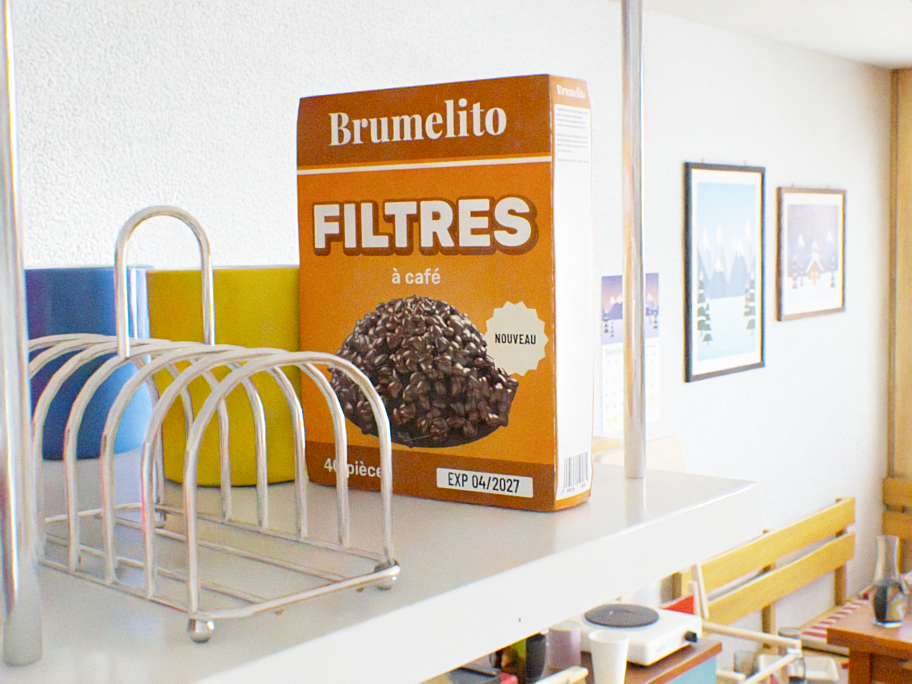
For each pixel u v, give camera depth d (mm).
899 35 4070
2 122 319
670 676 2919
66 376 407
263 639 350
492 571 416
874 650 3449
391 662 373
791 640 3436
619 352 3481
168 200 2286
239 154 2410
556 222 491
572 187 499
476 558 433
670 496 528
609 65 3392
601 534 464
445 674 2566
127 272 644
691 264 3742
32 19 2060
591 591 455
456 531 473
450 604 393
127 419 650
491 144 500
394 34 2732
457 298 514
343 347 549
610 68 3396
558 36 3204
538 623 430
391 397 537
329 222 548
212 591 374
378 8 2691
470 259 509
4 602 330
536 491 501
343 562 431
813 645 4217
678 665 2948
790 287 4291
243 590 399
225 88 2377
